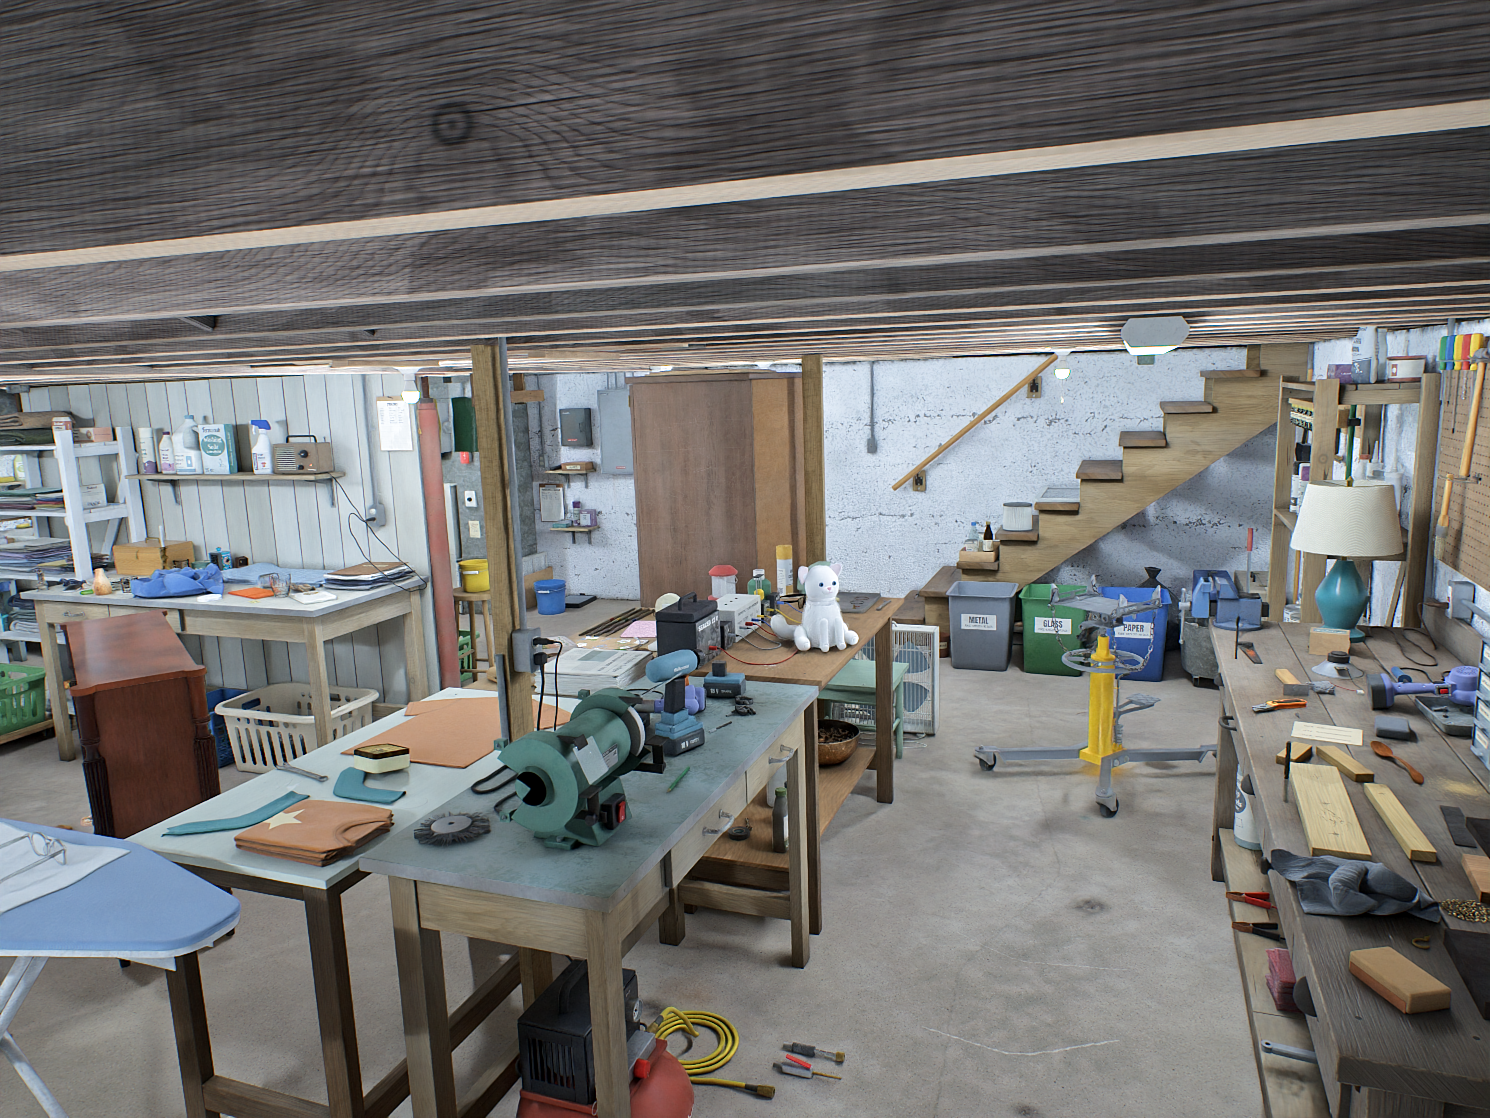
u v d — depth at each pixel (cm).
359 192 61.0
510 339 244.0
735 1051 269.2
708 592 441.0
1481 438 277.0
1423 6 41.5
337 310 162.8
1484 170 75.2
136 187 67.0
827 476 758.4
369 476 498.7
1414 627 331.7
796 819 298.5
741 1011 287.3
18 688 547.8
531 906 191.3
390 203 60.4
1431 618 318.1
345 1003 214.8
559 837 200.5
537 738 190.1
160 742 319.3
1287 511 407.9
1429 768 214.2
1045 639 589.5
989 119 48.0
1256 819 231.8
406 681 513.6
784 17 50.5
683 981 302.6
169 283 121.4
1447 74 41.7
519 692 251.2
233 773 481.9
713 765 240.1
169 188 66.0
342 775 256.1
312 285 114.3
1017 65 47.2
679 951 318.7
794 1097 252.3
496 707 307.2
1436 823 188.9
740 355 437.1
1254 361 636.4
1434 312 246.0
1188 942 314.1
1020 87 47.3
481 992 265.6
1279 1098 218.2
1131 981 295.2
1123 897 342.0
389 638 512.5
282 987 306.5
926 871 364.5
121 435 540.8
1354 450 450.7
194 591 464.9
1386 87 42.5
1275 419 570.5
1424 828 187.1
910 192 90.0
